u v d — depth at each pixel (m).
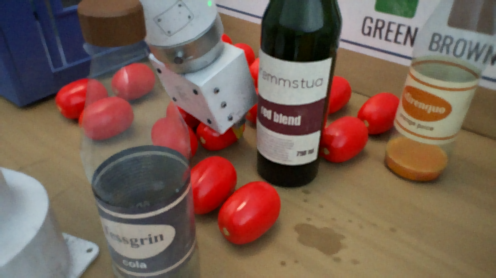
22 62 0.536
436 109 0.392
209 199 0.381
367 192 0.435
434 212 0.412
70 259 0.353
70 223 0.395
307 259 0.362
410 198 0.428
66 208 0.411
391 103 0.504
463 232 0.392
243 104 0.428
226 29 0.739
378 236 0.385
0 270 0.266
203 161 0.400
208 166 0.391
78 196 0.425
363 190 0.437
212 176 0.385
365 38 0.568
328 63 0.358
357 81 0.607
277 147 0.407
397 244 0.378
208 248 0.370
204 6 0.353
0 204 0.281
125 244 0.258
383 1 0.530
